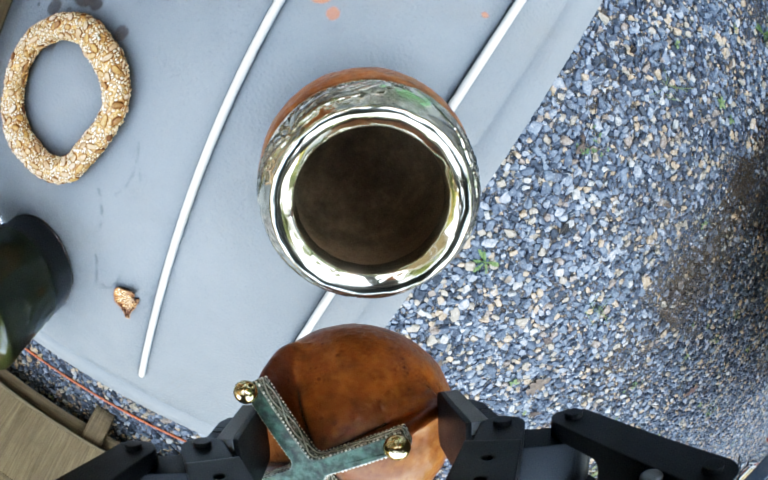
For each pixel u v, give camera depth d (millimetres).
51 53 194
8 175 225
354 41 214
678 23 843
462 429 106
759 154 1021
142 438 1381
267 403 124
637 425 1554
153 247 257
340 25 210
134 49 203
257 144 235
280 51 214
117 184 238
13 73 180
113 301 273
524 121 238
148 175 237
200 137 231
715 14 812
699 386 1520
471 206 136
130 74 210
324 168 207
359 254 190
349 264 152
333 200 209
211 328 285
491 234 1089
